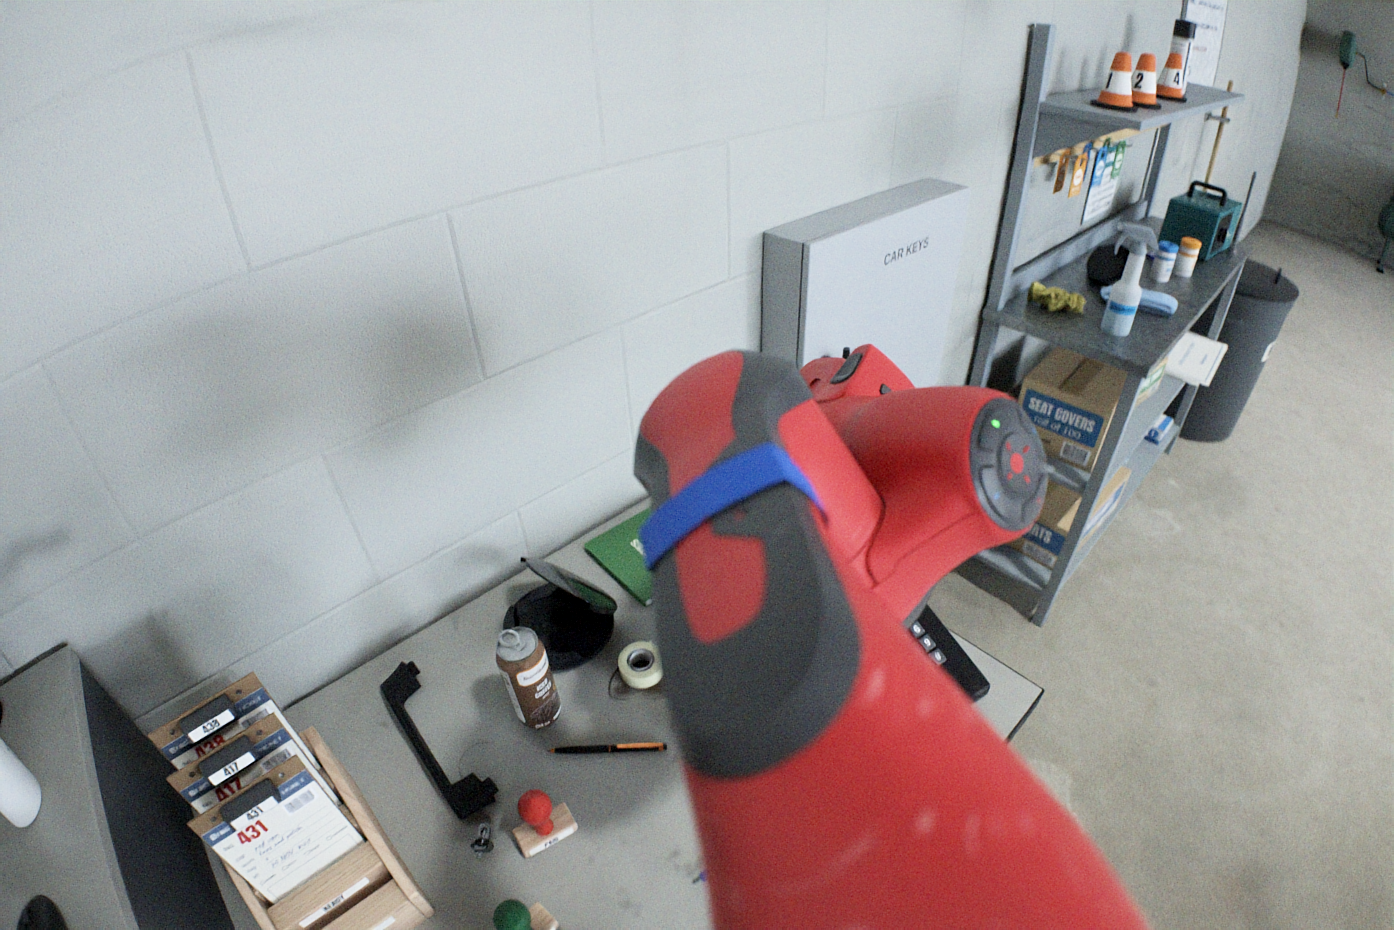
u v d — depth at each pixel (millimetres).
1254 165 4046
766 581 191
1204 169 2887
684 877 616
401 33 557
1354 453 2539
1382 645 1734
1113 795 1511
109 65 402
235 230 539
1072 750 1622
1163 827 1426
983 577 2124
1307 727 1568
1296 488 2379
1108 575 2096
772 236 992
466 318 740
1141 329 1542
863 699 160
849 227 1005
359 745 734
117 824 442
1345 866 1220
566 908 593
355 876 551
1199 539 2197
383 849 568
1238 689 1704
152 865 462
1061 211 1781
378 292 658
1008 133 1391
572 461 945
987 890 124
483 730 751
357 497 738
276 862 520
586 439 945
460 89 620
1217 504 2336
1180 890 1296
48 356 463
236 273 555
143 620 611
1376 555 2047
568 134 722
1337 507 2272
